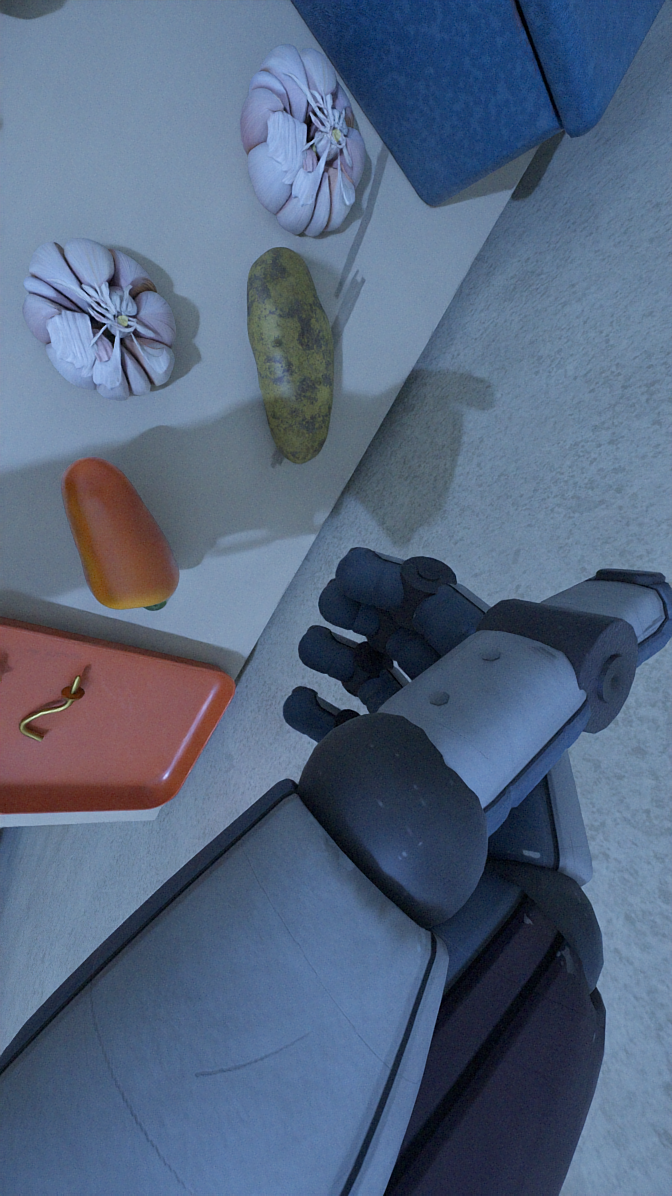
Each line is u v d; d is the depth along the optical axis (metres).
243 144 0.168
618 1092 0.101
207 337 0.198
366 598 0.080
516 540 0.177
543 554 0.165
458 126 0.173
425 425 0.253
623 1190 0.095
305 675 0.258
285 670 0.278
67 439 0.187
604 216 0.202
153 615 0.245
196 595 0.254
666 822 0.111
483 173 0.188
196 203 0.175
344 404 0.248
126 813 0.302
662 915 0.106
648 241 0.178
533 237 0.237
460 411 0.233
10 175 0.146
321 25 0.163
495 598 0.175
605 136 0.221
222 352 0.204
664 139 0.190
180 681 0.272
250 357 0.211
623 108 0.218
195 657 0.273
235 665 0.293
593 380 0.175
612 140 0.216
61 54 0.140
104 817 0.293
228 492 0.236
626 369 0.165
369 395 0.254
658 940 0.105
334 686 0.234
